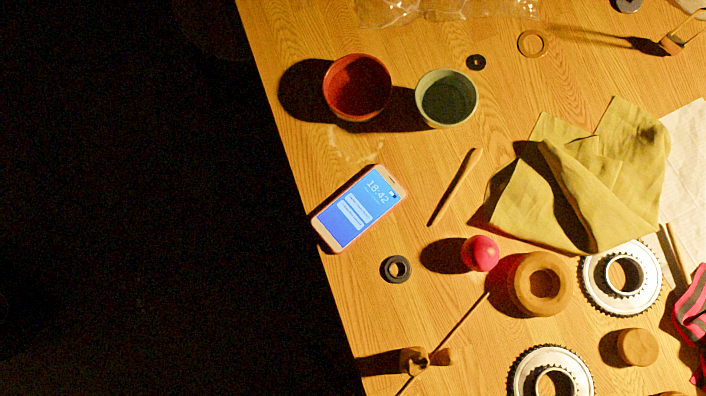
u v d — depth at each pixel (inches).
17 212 67.49
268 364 64.49
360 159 36.27
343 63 36.32
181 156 68.64
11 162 68.53
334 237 35.01
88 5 71.99
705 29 33.70
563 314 34.60
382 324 34.51
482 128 36.61
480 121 36.69
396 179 35.69
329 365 58.39
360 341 34.34
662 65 37.32
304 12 37.99
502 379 33.96
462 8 38.03
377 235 35.43
